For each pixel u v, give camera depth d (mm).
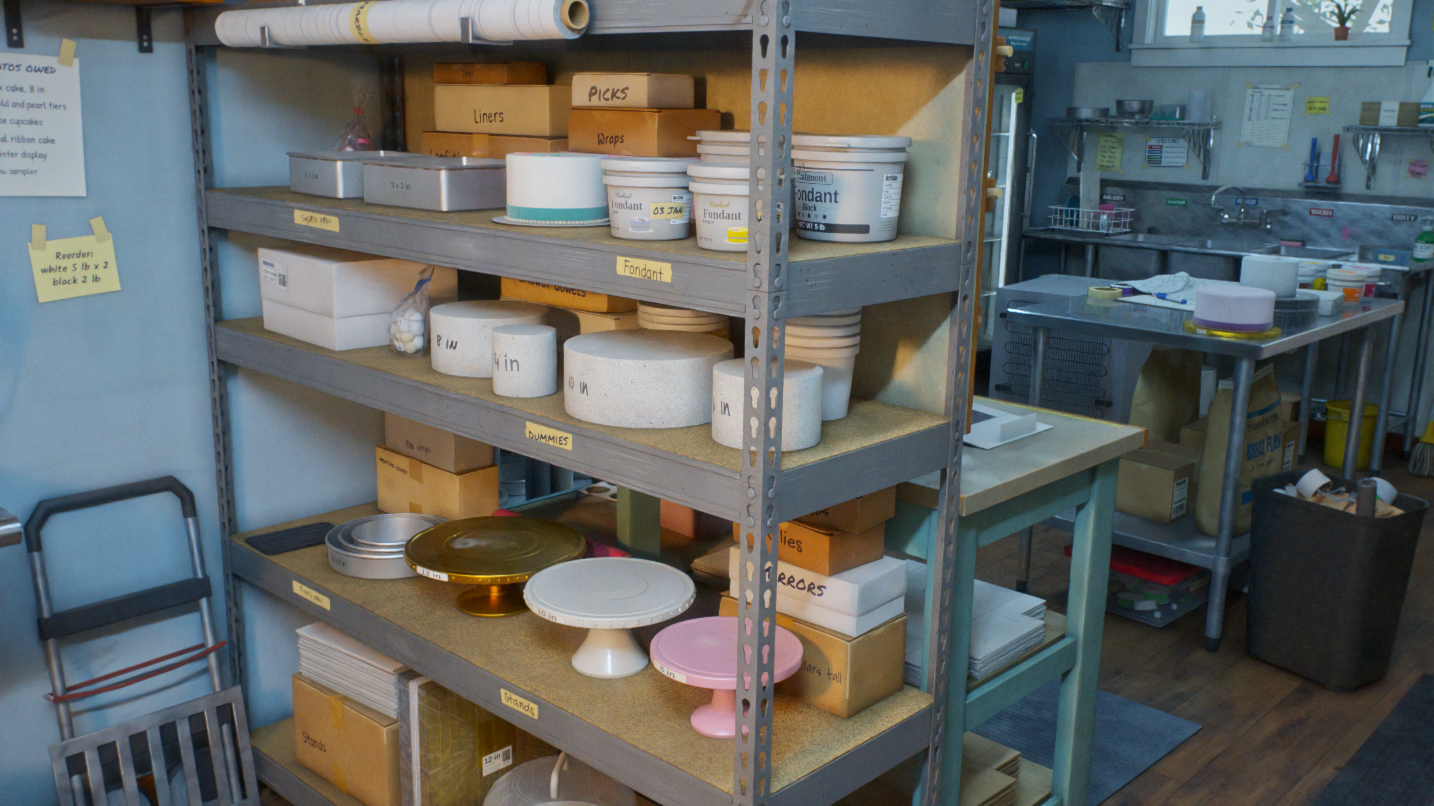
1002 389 5614
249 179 2642
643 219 1762
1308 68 5810
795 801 1788
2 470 2390
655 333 2017
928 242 1833
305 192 2431
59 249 2396
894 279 1746
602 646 2100
